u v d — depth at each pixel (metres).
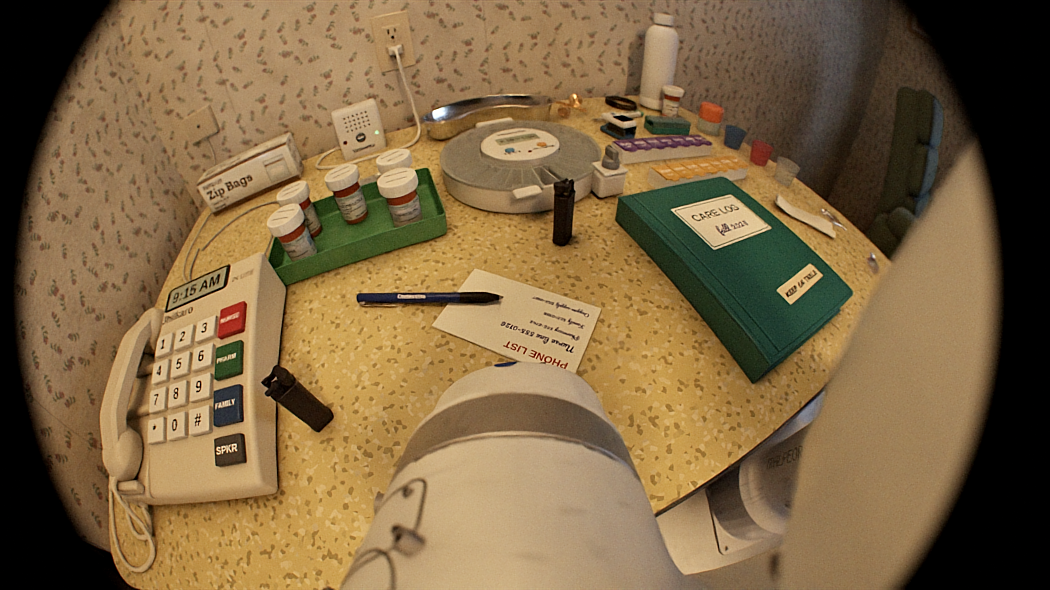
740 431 0.209
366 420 0.238
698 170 0.415
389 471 0.211
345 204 0.376
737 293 0.257
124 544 0.121
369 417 0.239
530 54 0.610
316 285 0.338
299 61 0.463
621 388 0.246
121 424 0.154
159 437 0.171
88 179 0.225
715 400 0.230
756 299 0.251
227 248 0.408
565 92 0.699
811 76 0.824
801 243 0.297
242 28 0.366
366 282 0.336
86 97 0.180
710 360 0.253
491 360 0.270
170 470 0.163
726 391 0.233
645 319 0.287
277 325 0.285
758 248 0.294
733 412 0.221
